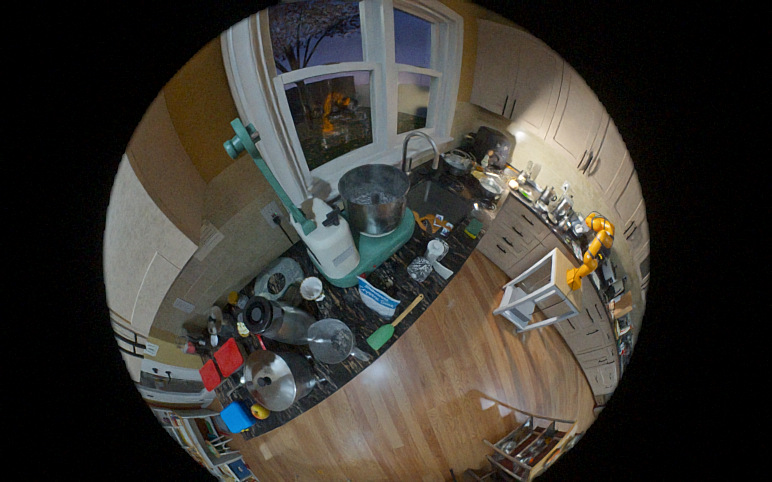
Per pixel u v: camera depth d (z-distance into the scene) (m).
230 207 0.405
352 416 0.990
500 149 0.928
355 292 0.632
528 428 0.480
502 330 1.279
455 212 1.016
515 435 0.495
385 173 0.603
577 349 0.744
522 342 1.172
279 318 0.350
